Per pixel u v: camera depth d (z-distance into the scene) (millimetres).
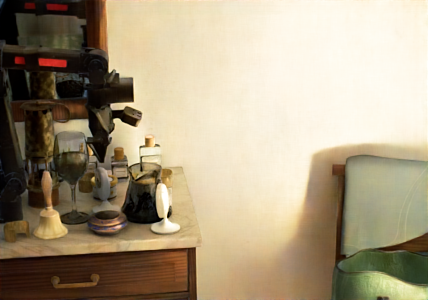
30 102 2904
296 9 3122
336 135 3258
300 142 3252
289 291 3404
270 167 3266
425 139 3295
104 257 2757
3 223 2841
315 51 3168
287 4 3114
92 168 3091
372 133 3269
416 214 3170
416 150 3303
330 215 3338
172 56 3124
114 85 2742
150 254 2768
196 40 3118
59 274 2753
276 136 3237
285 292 3404
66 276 2757
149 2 3068
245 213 3304
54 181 2926
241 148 3236
